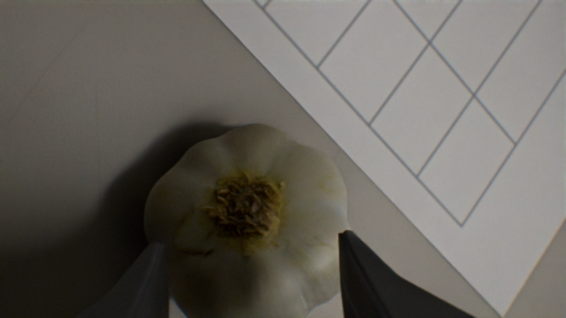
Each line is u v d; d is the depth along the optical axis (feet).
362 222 0.840
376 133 0.844
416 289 0.481
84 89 0.716
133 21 0.734
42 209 0.702
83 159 0.717
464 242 0.894
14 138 0.692
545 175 0.942
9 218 0.691
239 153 0.695
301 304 0.667
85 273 0.719
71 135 0.712
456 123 0.888
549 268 0.949
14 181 0.692
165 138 0.749
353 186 0.835
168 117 0.750
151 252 0.564
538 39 0.936
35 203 0.700
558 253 0.955
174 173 0.698
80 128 0.715
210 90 0.767
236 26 0.775
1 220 0.688
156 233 0.683
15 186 0.693
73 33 0.712
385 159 0.850
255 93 0.786
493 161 0.910
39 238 0.702
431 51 0.872
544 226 0.943
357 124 0.834
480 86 0.901
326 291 0.677
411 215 0.864
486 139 0.906
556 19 0.947
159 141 0.746
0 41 0.686
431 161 0.874
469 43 0.894
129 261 0.736
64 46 0.708
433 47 0.873
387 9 0.848
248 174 0.688
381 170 0.848
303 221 0.670
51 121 0.705
